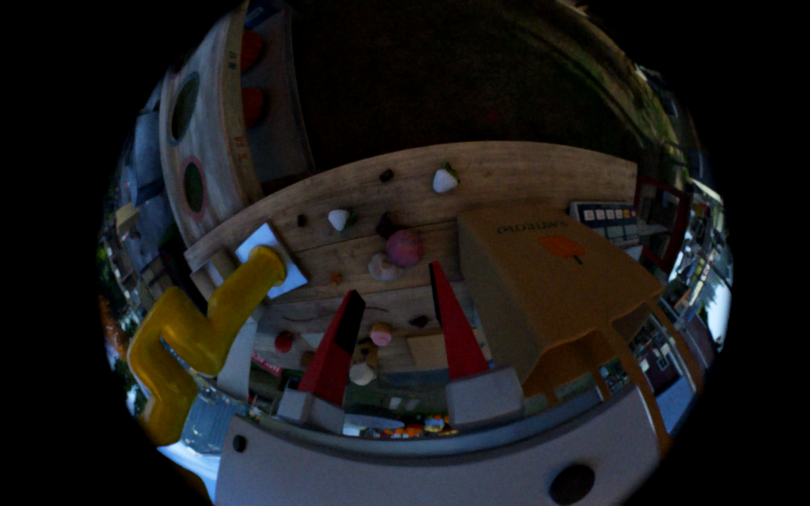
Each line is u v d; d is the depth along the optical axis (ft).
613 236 0.939
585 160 0.857
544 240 0.671
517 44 1.444
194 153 0.742
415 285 1.459
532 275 0.515
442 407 10.714
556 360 0.631
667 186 1.229
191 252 1.217
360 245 1.264
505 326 0.559
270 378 8.127
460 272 1.395
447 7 1.024
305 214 1.122
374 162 0.967
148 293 1.539
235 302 0.808
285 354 2.196
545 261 0.556
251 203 1.214
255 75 1.194
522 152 0.904
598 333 0.642
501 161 0.949
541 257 0.580
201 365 0.460
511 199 1.080
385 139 2.831
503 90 2.187
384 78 2.134
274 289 1.424
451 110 2.512
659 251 3.535
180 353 0.373
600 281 0.407
